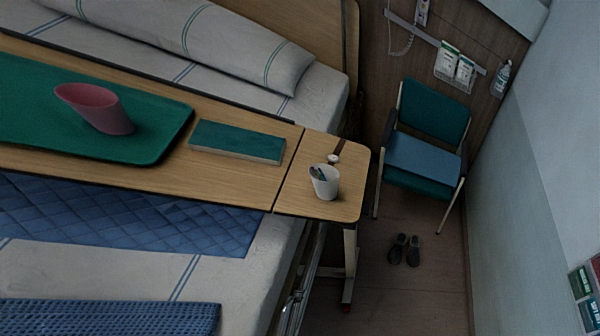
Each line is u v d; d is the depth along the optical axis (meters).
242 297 0.655
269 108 0.975
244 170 0.664
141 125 0.590
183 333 0.549
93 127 0.542
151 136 0.589
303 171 0.750
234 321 0.624
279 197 0.677
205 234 0.677
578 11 1.088
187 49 0.861
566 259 0.946
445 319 1.663
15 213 0.529
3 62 0.518
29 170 0.466
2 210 0.522
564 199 1.003
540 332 1.027
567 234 0.960
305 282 0.864
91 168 0.511
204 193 0.592
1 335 0.437
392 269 1.642
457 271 1.909
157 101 0.630
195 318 0.571
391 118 1.427
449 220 2.130
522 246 1.244
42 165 0.478
